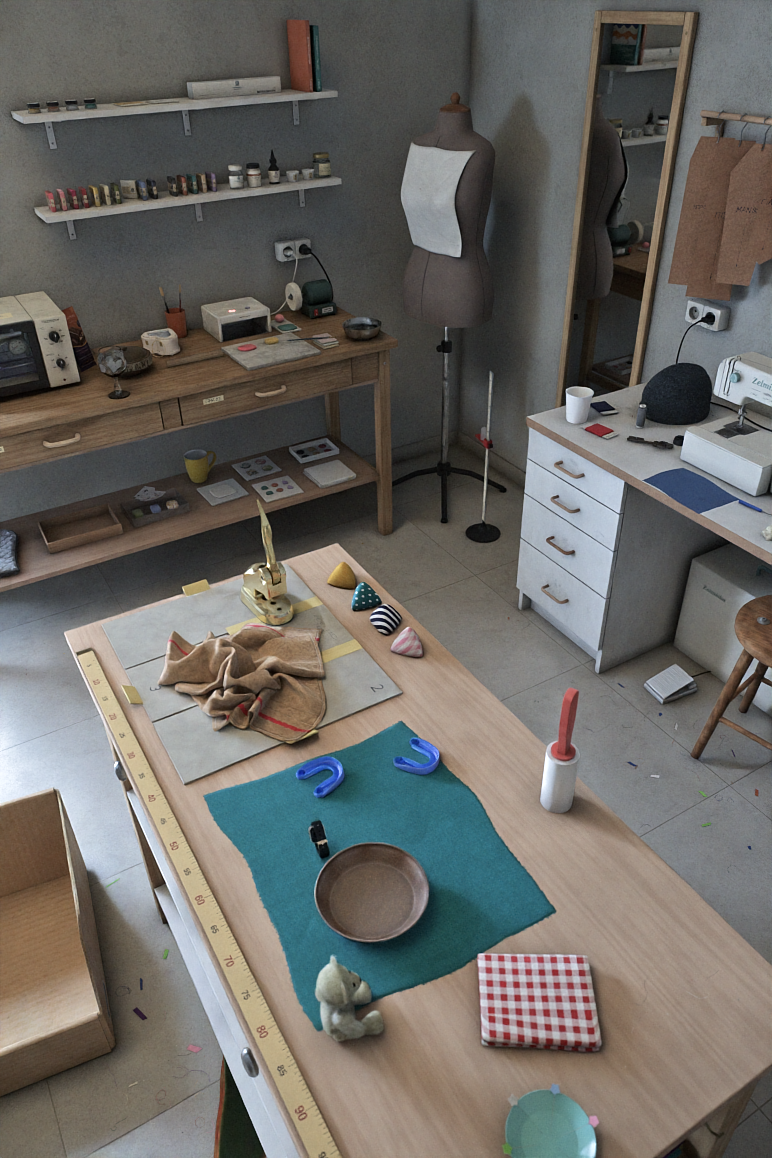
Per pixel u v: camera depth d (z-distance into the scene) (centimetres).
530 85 299.3
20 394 267.4
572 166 293.9
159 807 124.5
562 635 290.7
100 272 291.7
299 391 293.0
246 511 310.0
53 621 303.0
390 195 332.1
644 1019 98.4
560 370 328.4
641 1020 98.3
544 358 337.8
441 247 306.0
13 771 245.1
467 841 119.1
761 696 257.8
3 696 271.3
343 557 178.8
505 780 128.1
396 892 112.2
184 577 323.9
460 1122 89.9
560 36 280.9
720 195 237.2
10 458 254.0
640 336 287.8
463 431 405.4
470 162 286.3
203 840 120.3
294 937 107.7
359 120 311.6
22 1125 168.6
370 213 331.6
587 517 252.0
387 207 334.0
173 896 156.5
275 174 292.9
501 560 328.9
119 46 262.6
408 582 318.1
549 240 314.9
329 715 139.7
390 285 351.5
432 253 310.2
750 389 216.5
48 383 267.5
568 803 122.3
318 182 297.7
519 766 130.3
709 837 221.5
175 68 273.3
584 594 264.7
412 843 119.0
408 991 101.7
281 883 114.2
